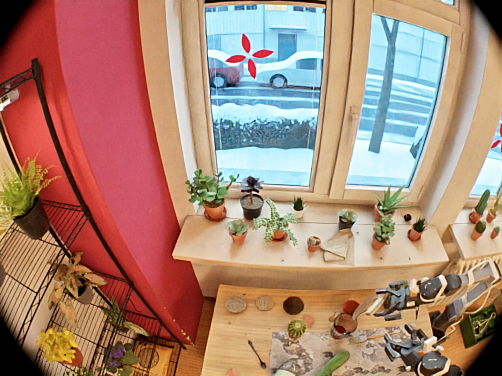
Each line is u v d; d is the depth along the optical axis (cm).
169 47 74.9
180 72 88.0
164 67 78.7
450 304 74.6
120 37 60.1
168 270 111.9
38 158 57.5
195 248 104.5
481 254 88.2
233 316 96.2
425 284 57.9
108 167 65.5
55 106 46.5
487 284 55.5
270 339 87.5
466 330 120.1
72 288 63.2
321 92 94.3
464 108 78.3
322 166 113.2
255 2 73.0
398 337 80.5
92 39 48.1
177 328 124.4
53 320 67.9
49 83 42.6
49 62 39.3
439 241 99.9
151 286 93.3
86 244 81.3
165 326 115.7
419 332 53.9
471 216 107.7
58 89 43.7
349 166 109.4
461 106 80.4
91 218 64.6
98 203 65.1
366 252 100.1
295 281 148.8
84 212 61.4
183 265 133.0
